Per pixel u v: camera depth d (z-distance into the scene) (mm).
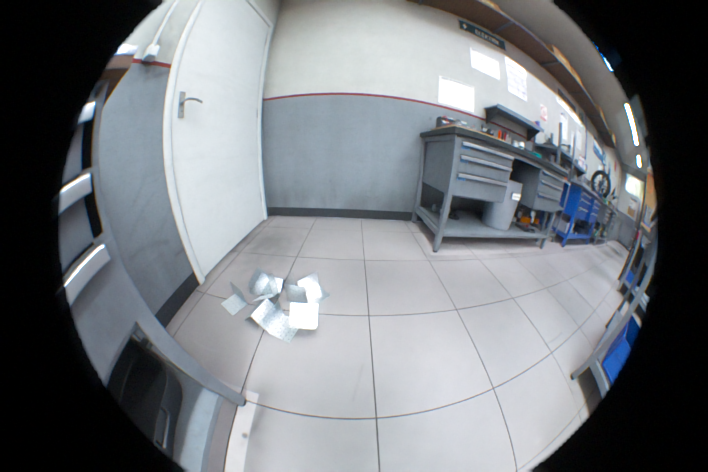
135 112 204
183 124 525
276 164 1566
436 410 339
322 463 176
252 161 1333
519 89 1124
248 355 489
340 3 810
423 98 1320
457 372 461
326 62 1165
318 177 1636
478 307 758
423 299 841
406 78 1239
